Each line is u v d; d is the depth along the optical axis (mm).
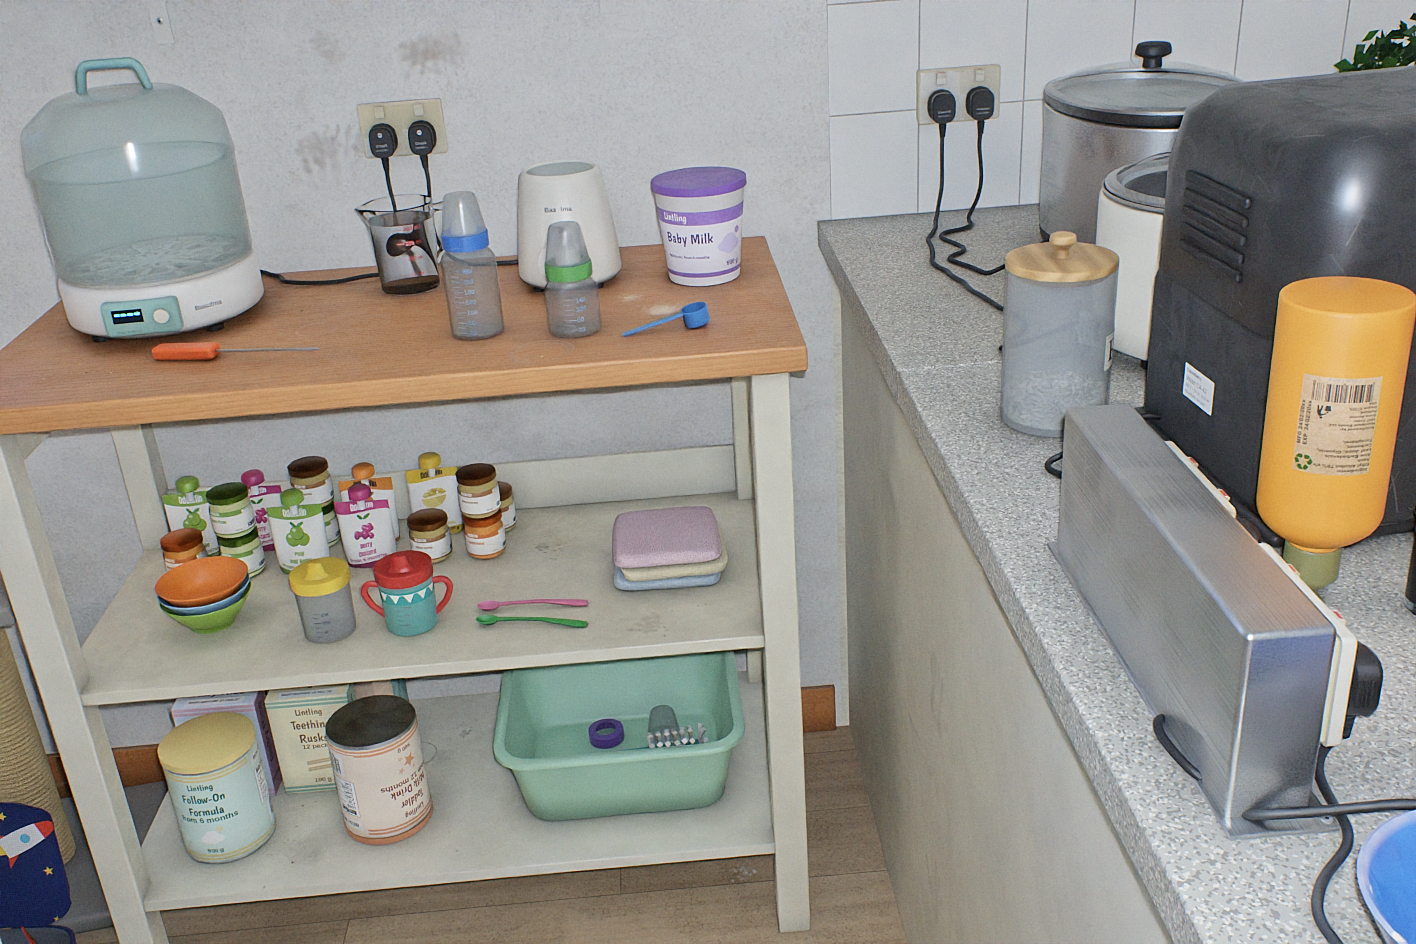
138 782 2348
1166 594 836
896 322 1579
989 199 2000
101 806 1797
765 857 2104
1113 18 1901
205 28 1848
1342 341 858
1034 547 1079
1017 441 1261
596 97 1914
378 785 1903
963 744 1419
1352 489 898
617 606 1839
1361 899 719
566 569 1941
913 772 1749
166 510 2019
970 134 1958
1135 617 896
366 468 2001
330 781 2059
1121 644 928
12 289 1985
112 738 2321
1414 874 680
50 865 1859
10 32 1838
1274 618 738
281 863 1926
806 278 2043
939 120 1895
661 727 2152
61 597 1700
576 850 1908
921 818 1718
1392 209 928
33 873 1862
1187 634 808
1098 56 1922
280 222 1964
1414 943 667
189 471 2121
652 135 1941
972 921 1452
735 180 1739
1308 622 732
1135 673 905
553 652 1745
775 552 1692
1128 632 912
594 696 2167
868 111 1935
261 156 1923
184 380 1584
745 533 2005
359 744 1880
